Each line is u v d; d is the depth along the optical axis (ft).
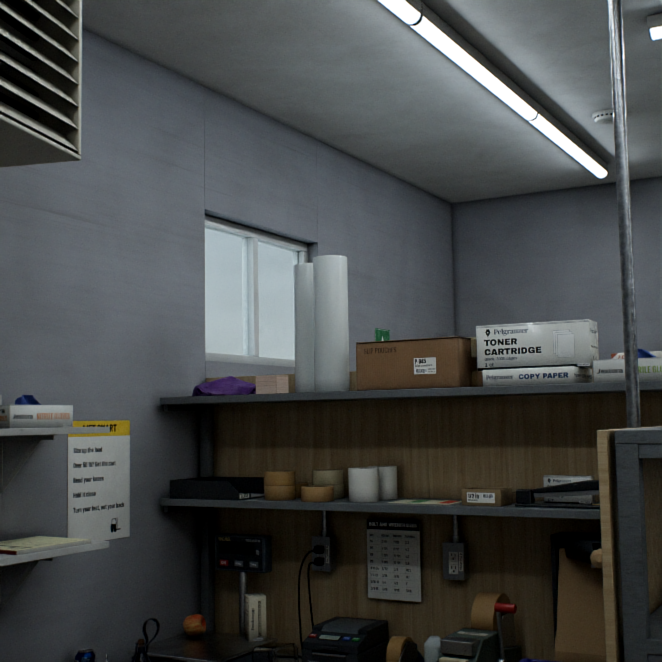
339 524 11.615
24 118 7.221
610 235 18.901
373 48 11.897
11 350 9.961
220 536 11.953
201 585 12.297
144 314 11.789
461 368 10.130
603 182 18.918
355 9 10.759
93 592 10.765
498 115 14.616
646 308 18.478
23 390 10.068
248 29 11.255
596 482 9.435
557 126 14.874
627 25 11.332
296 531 11.890
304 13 10.841
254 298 14.216
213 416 12.600
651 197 18.579
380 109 14.236
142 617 11.433
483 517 10.767
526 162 17.335
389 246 17.810
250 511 12.228
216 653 10.662
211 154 13.182
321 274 11.018
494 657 9.634
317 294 11.037
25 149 7.543
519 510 9.597
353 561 11.492
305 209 15.267
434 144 16.098
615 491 5.912
